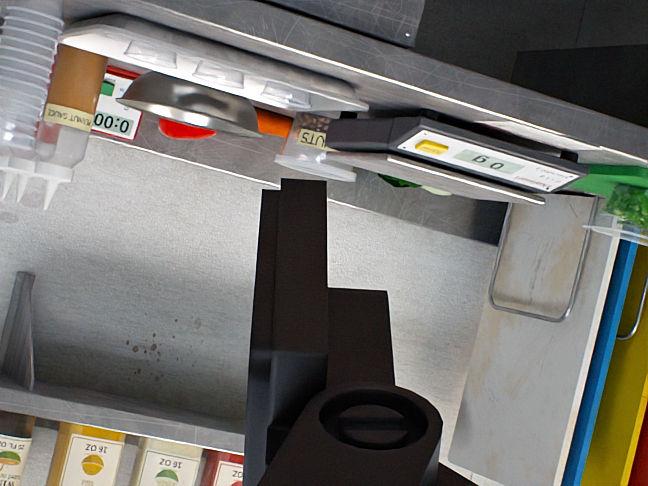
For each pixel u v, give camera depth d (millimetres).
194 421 2305
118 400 2337
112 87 2248
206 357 2475
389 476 127
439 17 2598
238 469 2342
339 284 2562
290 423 141
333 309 162
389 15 1713
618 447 2386
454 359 2665
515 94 1776
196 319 2463
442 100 1753
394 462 128
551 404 2347
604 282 2306
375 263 2587
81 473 2239
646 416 2409
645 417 2411
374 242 2582
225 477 2335
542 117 1794
